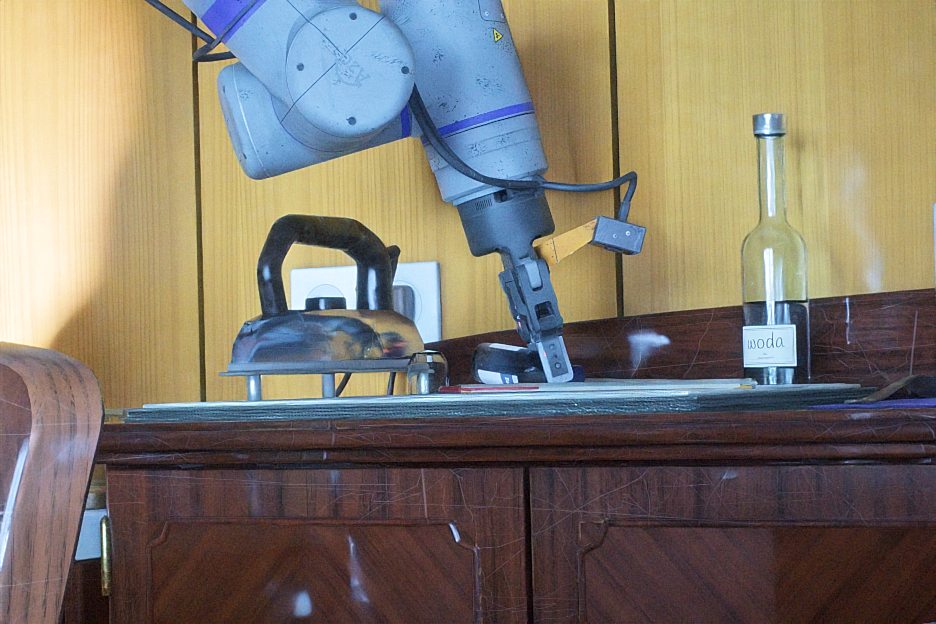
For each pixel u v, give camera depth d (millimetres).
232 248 2466
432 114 1992
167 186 2506
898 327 2081
